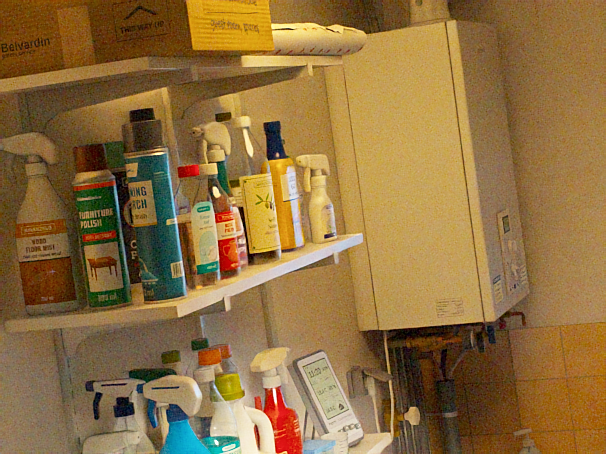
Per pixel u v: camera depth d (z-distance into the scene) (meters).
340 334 3.584
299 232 2.683
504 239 3.736
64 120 2.415
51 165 2.360
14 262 2.225
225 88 2.731
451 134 3.567
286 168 2.654
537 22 4.082
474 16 4.142
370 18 3.876
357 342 3.698
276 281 3.223
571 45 4.056
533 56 4.095
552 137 4.101
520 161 4.139
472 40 3.672
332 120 3.674
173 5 2.047
